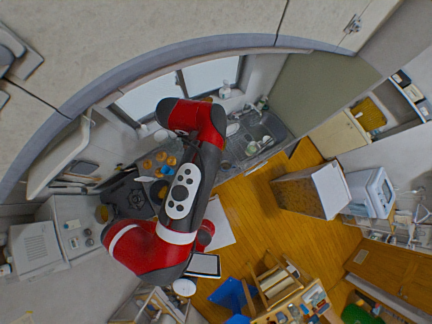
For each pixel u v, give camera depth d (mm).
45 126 62
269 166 1645
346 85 316
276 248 1281
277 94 770
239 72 597
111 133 442
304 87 536
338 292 857
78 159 408
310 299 482
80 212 553
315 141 1679
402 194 517
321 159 1679
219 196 1524
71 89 61
